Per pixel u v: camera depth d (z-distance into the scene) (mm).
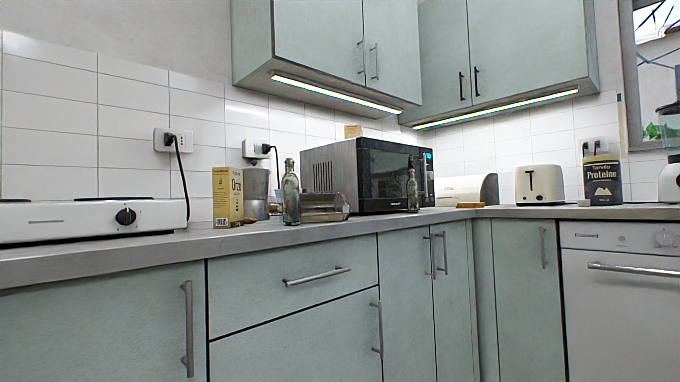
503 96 1538
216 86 1207
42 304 424
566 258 1141
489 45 1588
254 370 631
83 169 916
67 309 441
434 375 1094
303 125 1491
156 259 504
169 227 664
